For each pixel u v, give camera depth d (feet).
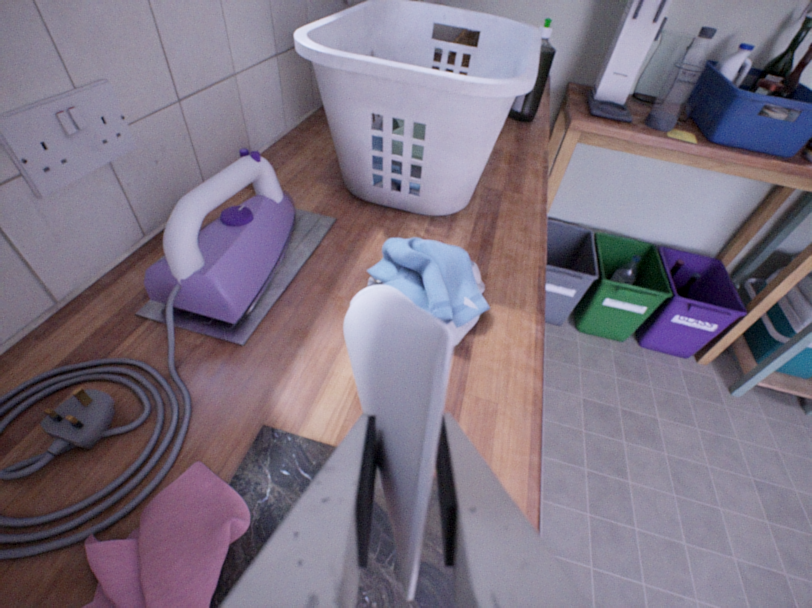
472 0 4.667
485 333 1.776
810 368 5.198
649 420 5.060
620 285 5.181
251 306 1.684
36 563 1.033
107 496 1.159
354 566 0.263
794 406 5.481
